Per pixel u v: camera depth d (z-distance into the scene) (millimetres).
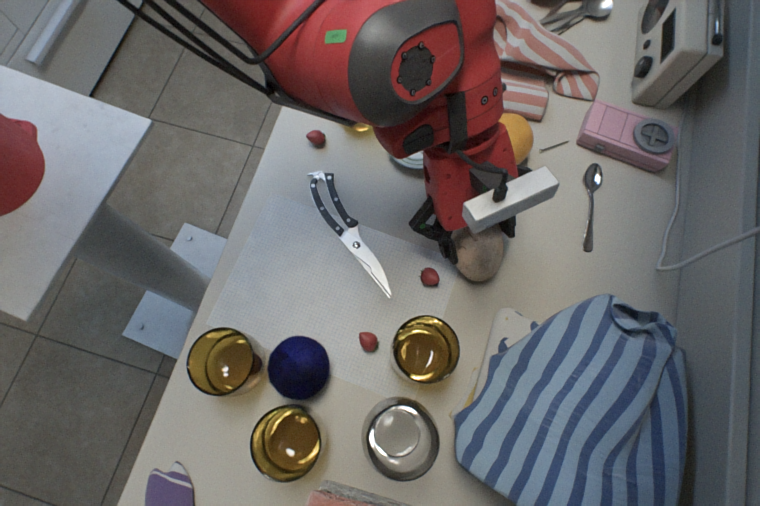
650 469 426
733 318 481
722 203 550
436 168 453
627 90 684
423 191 636
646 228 616
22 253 608
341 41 311
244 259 608
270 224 623
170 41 1860
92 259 854
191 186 1657
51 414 1419
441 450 533
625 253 605
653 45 643
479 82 384
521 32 639
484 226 417
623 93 682
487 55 379
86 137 662
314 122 673
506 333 515
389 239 615
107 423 1409
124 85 1796
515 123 587
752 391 454
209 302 591
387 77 311
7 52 1384
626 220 619
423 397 552
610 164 646
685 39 571
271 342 574
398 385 556
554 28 707
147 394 1437
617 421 441
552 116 671
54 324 1506
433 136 412
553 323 501
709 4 587
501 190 391
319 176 638
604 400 454
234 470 529
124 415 1416
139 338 1476
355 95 322
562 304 585
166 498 510
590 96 674
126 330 1485
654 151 609
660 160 612
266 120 1739
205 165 1682
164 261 1050
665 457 430
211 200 1638
